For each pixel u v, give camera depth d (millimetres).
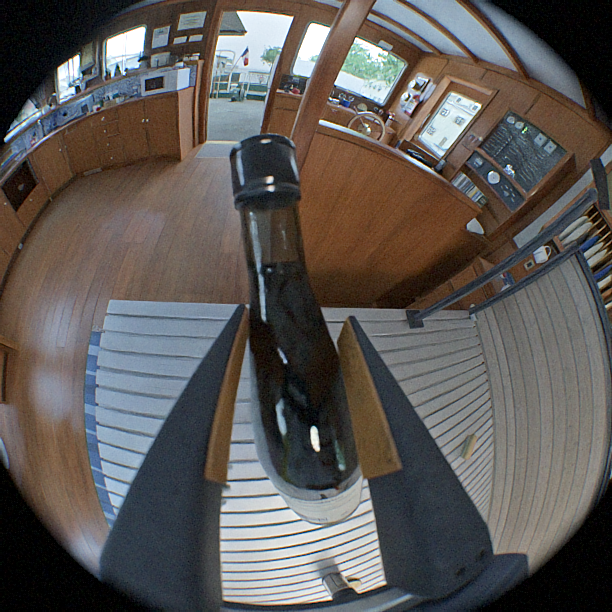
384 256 878
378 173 471
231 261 1287
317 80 226
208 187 1534
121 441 200
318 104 281
